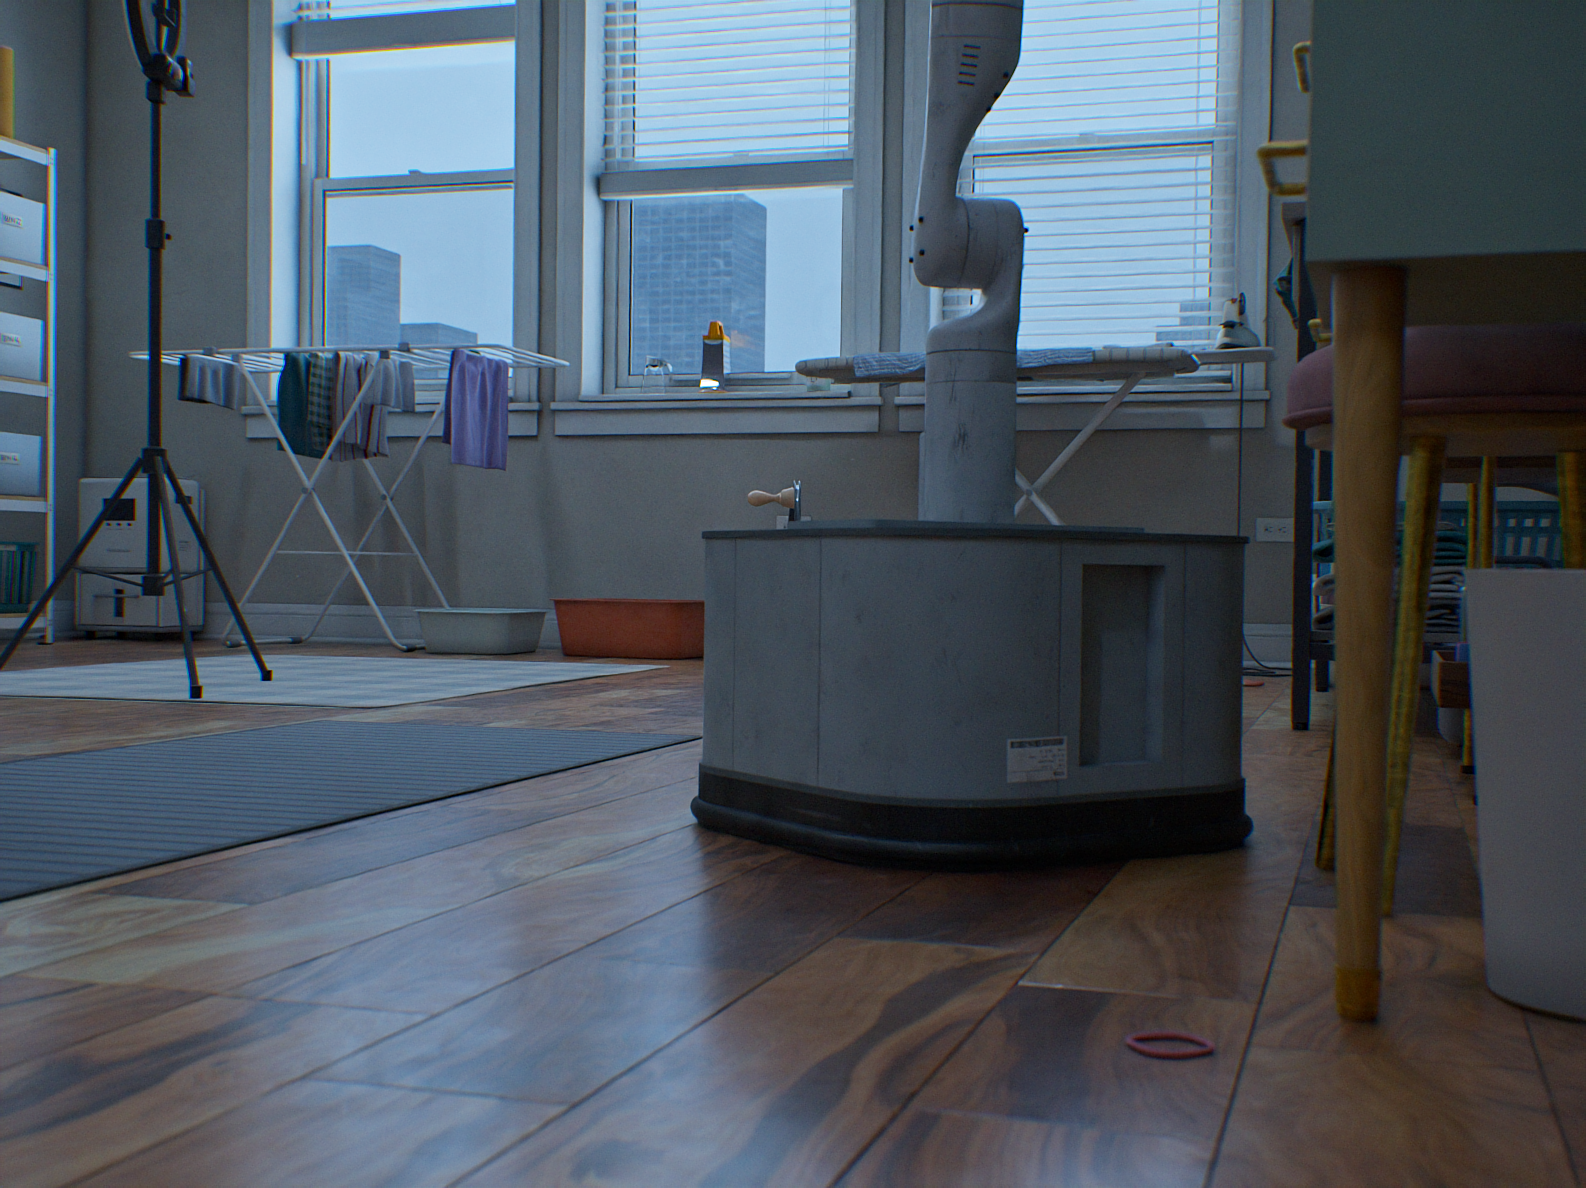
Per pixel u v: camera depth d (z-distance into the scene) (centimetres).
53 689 378.7
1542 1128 89.4
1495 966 116.9
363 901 145.0
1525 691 112.3
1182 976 121.8
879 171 574.4
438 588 610.0
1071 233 568.4
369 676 436.9
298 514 638.0
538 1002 112.0
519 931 133.8
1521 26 104.1
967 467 185.6
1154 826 173.1
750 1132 86.6
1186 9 558.0
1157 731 174.4
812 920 139.4
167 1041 102.0
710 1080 95.3
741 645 183.1
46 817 188.8
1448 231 105.3
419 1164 81.5
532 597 612.2
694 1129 87.0
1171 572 174.1
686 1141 85.1
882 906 145.6
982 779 163.8
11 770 231.0
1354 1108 92.2
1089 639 171.7
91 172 661.5
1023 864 164.8
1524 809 113.0
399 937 131.1
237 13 643.4
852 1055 100.6
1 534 624.2
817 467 582.9
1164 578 173.7
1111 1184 80.0
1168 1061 100.4
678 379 612.7
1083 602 171.2
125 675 429.1
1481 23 104.7
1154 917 142.7
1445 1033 107.7
